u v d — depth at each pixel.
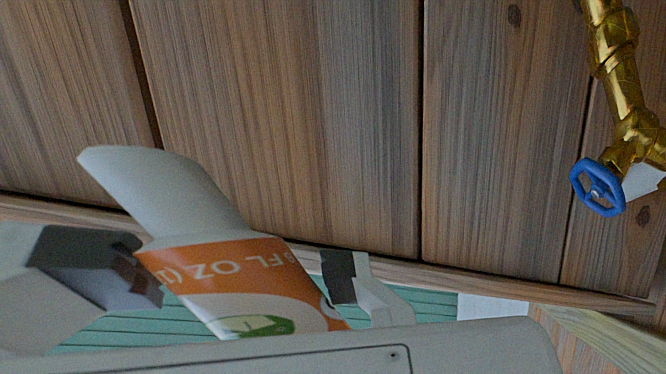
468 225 0.225
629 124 0.161
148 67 0.139
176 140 0.150
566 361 0.729
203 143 0.154
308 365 0.060
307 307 0.082
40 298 0.053
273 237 0.076
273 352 0.058
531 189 0.236
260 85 0.155
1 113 0.127
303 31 0.155
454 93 0.192
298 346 0.061
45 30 0.124
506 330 0.101
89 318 0.061
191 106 0.148
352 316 2.053
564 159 0.238
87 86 0.133
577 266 0.280
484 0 0.182
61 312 0.056
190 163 0.064
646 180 0.219
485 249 0.237
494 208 0.228
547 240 0.257
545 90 0.215
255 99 0.156
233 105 0.154
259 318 0.073
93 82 0.134
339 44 0.162
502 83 0.202
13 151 0.131
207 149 0.155
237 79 0.151
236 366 0.053
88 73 0.132
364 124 0.179
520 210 0.238
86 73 0.132
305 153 0.172
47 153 0.135
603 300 0.284
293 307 0.078
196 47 0.142
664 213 0.302
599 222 0.273
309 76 0.162
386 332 0.075
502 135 0.213
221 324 0.070
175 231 0.062
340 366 0.064
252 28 0.148
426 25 0.176
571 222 0.262
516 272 0.255
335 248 0.215
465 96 0.195
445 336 0.085
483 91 0.199
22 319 0.052
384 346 0.072
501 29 0.191
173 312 1.656
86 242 0.057
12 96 0.126
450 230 0.220
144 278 0.066
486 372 0.086
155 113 0.148
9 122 0.128
